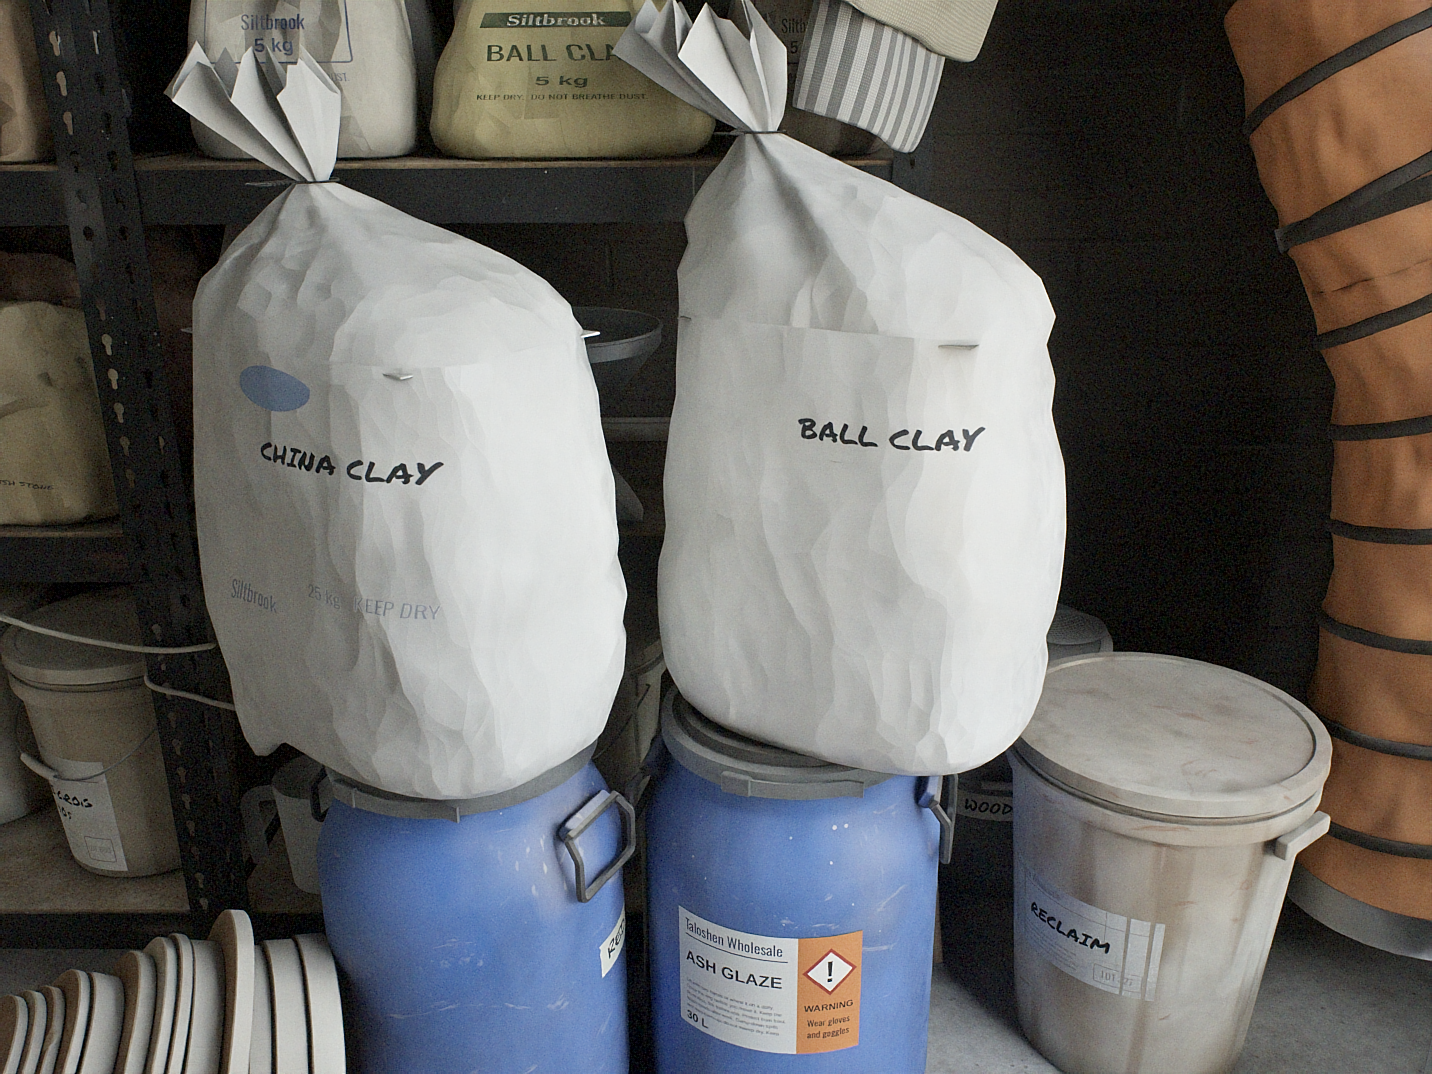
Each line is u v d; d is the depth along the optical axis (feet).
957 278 3.450
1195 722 4.825
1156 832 4.392
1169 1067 4.841
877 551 3.604
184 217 4.416
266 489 3.601
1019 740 4.740
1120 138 5.820
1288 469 6.343
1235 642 6.669
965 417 3.485
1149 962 4.647
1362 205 4.278
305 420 3.444
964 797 5.915
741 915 4.119
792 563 3.733
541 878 4.070
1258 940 4.709
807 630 3.779
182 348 5.410
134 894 5.518
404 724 3.619
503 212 4.391
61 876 5.645
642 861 5.309
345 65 4.347
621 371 5.114
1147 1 5.622
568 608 3.679
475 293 3.459
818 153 3.888
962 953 5.742
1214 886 4.488
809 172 3.762
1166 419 6.267
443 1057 4.157
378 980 4.117
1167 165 5.857
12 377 4.728
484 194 4.371
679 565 4.024
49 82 4.259
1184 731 4.762
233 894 5.358
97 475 4.889
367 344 3.305
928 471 3.525
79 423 4.844
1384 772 4.791
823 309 3.520
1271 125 4.483
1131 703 4.971
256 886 5.565
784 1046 4.257
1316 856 5.101
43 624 5.598
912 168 4.304
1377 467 4.572
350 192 3.915
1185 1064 4.843
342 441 3.380
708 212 3.851
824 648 3.755
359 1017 4.249
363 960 4.125
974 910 6.031
